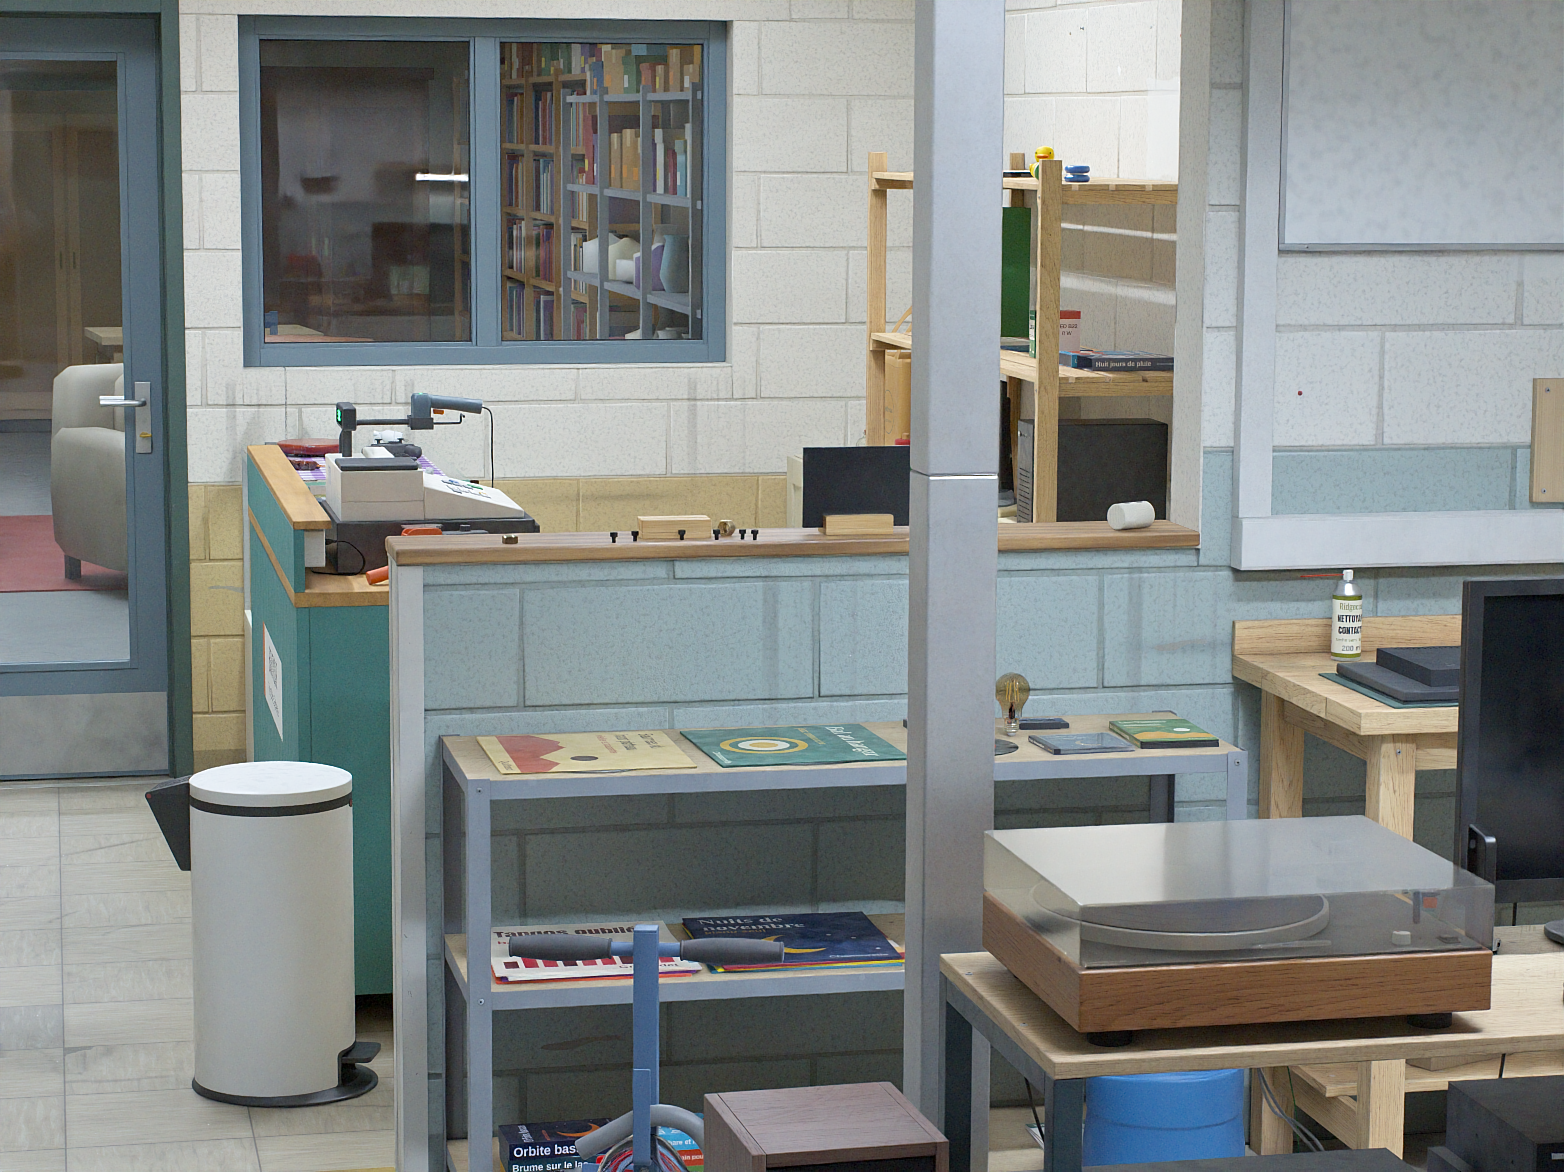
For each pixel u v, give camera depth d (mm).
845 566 5709
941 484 3581
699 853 5723
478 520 6867
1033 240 8332
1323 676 5627
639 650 5651
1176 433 5938
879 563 5722
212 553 9058
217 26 8871
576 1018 5717
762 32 9186
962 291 3557
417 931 5633
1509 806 3513
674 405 9276
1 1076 6401
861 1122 3335
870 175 8305
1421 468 5911
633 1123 4231
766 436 9343
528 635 5607
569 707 5643
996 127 3540
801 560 5691
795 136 9244
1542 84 5846
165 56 8845
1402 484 5907
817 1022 5811
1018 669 5800
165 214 8901
